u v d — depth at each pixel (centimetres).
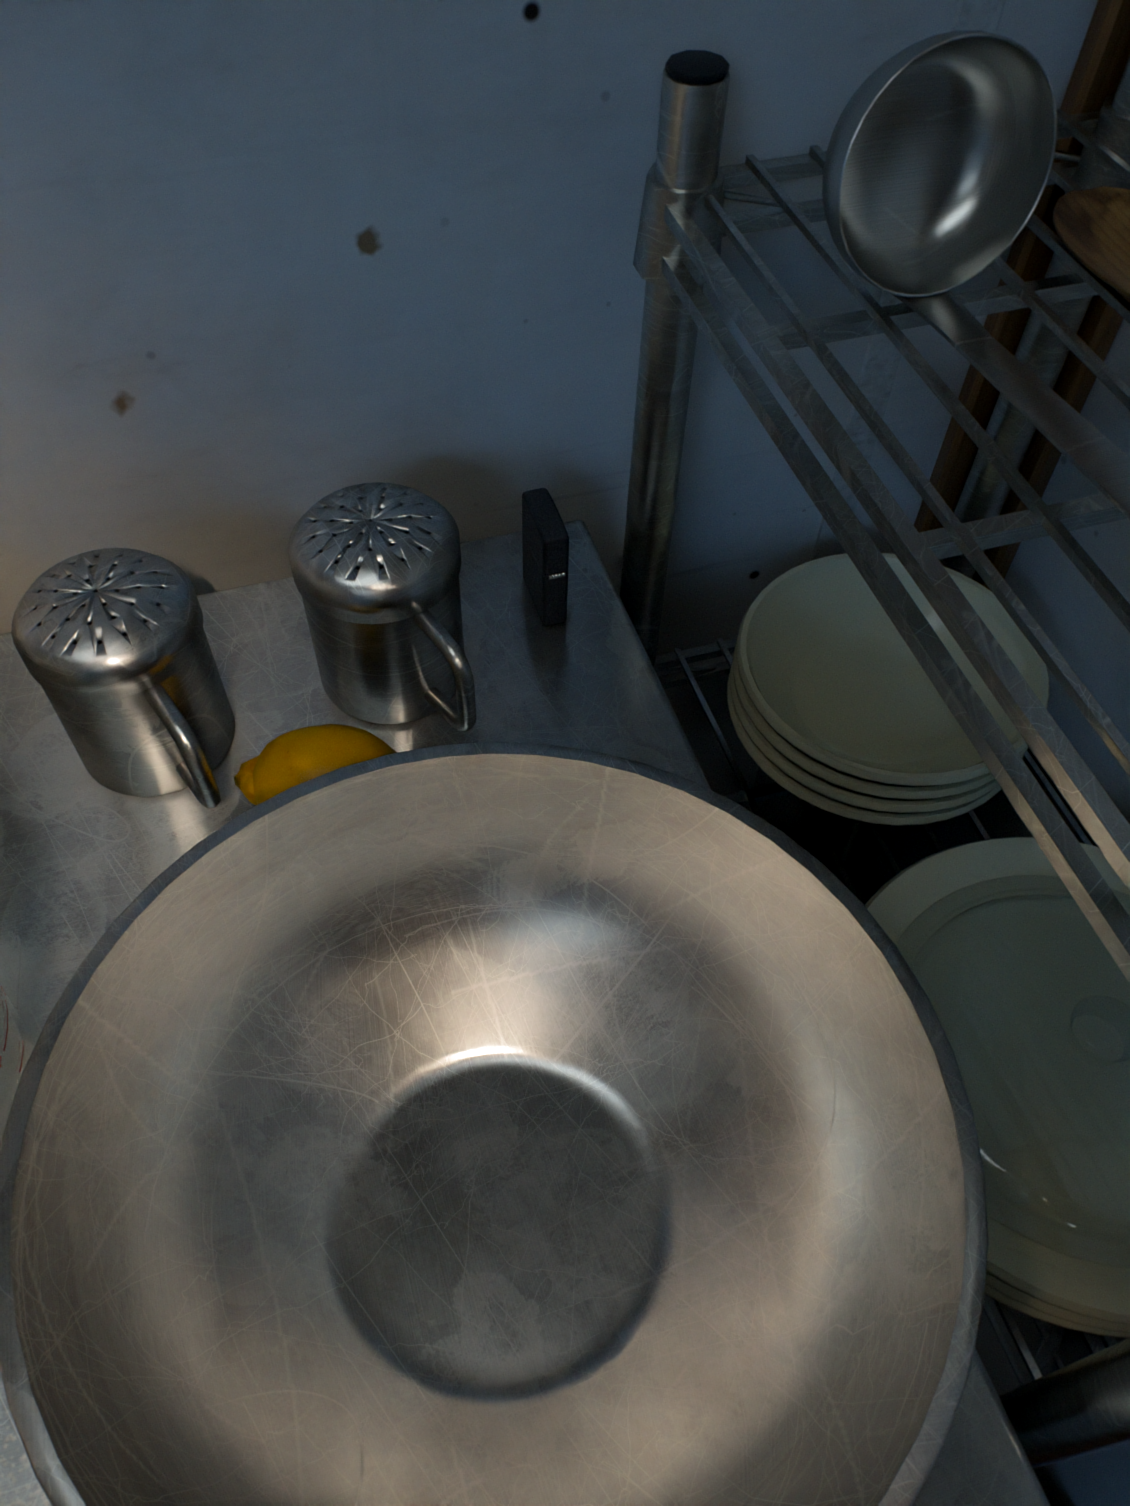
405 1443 34.1
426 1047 42.3
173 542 56.9
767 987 39.1
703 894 40.0
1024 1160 49.2
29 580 56.2
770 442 63.0
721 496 65.2
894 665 64.1
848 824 92.4
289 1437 33.1
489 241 49.2
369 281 49.0
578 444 59.3
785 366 38.8
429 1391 36.0
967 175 40.4
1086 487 62.2
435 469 57.9
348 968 41.5
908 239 41.2
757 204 51.4
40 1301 30.0
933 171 40.4
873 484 35.2
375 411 54.2
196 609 45.3
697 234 43.8
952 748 59.7
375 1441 33.9
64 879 47.4
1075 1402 35.7
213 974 38.5
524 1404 35.8
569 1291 37.9
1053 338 56.6
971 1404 36.1
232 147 43.3
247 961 39.4
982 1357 100.8
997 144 39.5
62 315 46.4
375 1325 37.3
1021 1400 39.9
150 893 36.1
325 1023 41.1
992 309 41.7
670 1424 33.8
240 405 52.0
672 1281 37.7
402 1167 40.3
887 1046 34.9
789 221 49.1
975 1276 29.4
